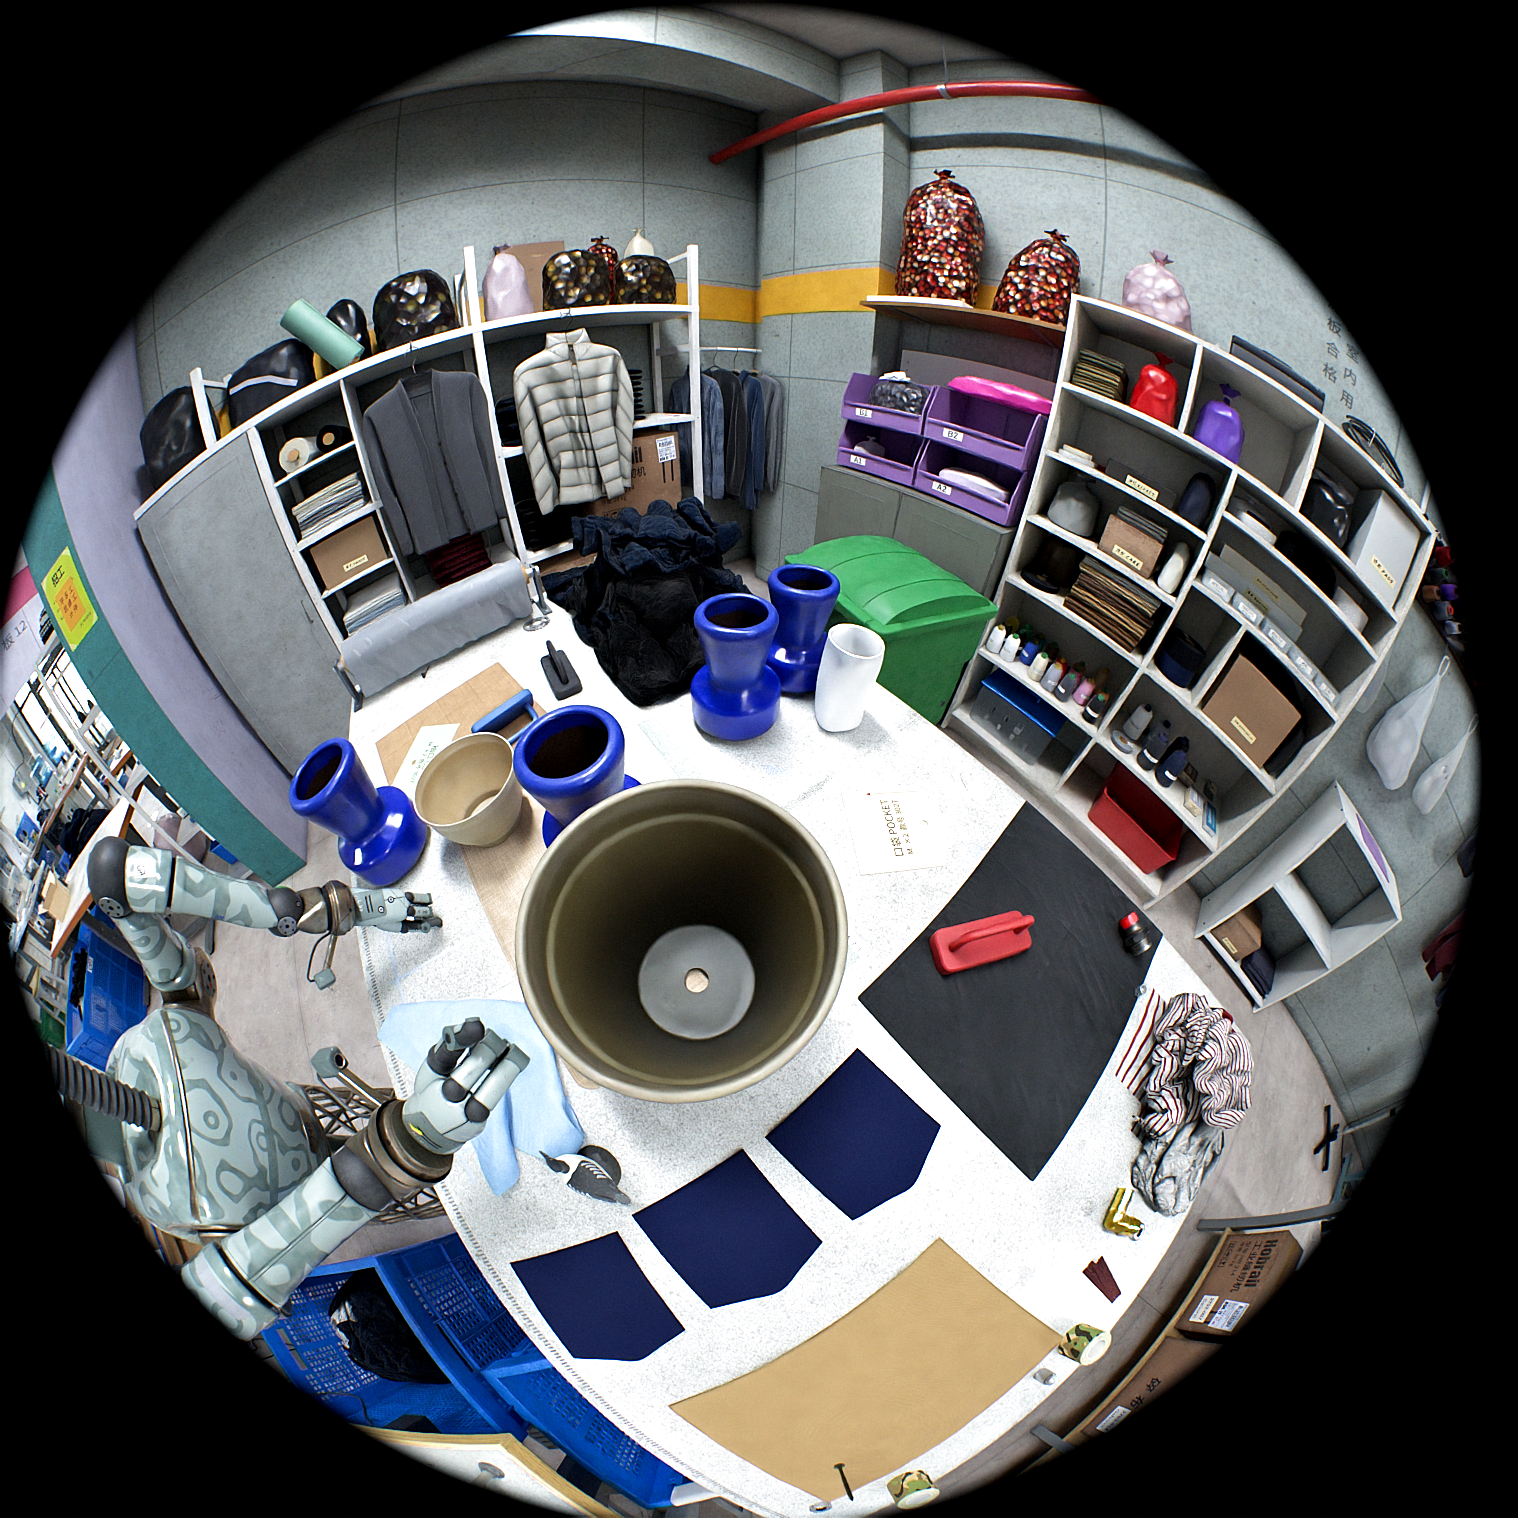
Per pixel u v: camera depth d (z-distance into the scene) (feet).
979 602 3.555
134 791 2.001
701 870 1.416
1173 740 3.836
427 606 2.514
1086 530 3.274
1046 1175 0.876
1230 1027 0.791
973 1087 1.169
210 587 2.347
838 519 5.439
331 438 2.656
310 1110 0.879
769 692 2.154
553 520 5.486
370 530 3.798
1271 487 1.401
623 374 4.171
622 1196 0.905
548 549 5.686
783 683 2.432
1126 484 2.526
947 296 2.771
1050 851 1.803
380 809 1.563
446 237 2.050
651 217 3.276
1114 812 4.165
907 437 4.859
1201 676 2.811
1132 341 1.783
